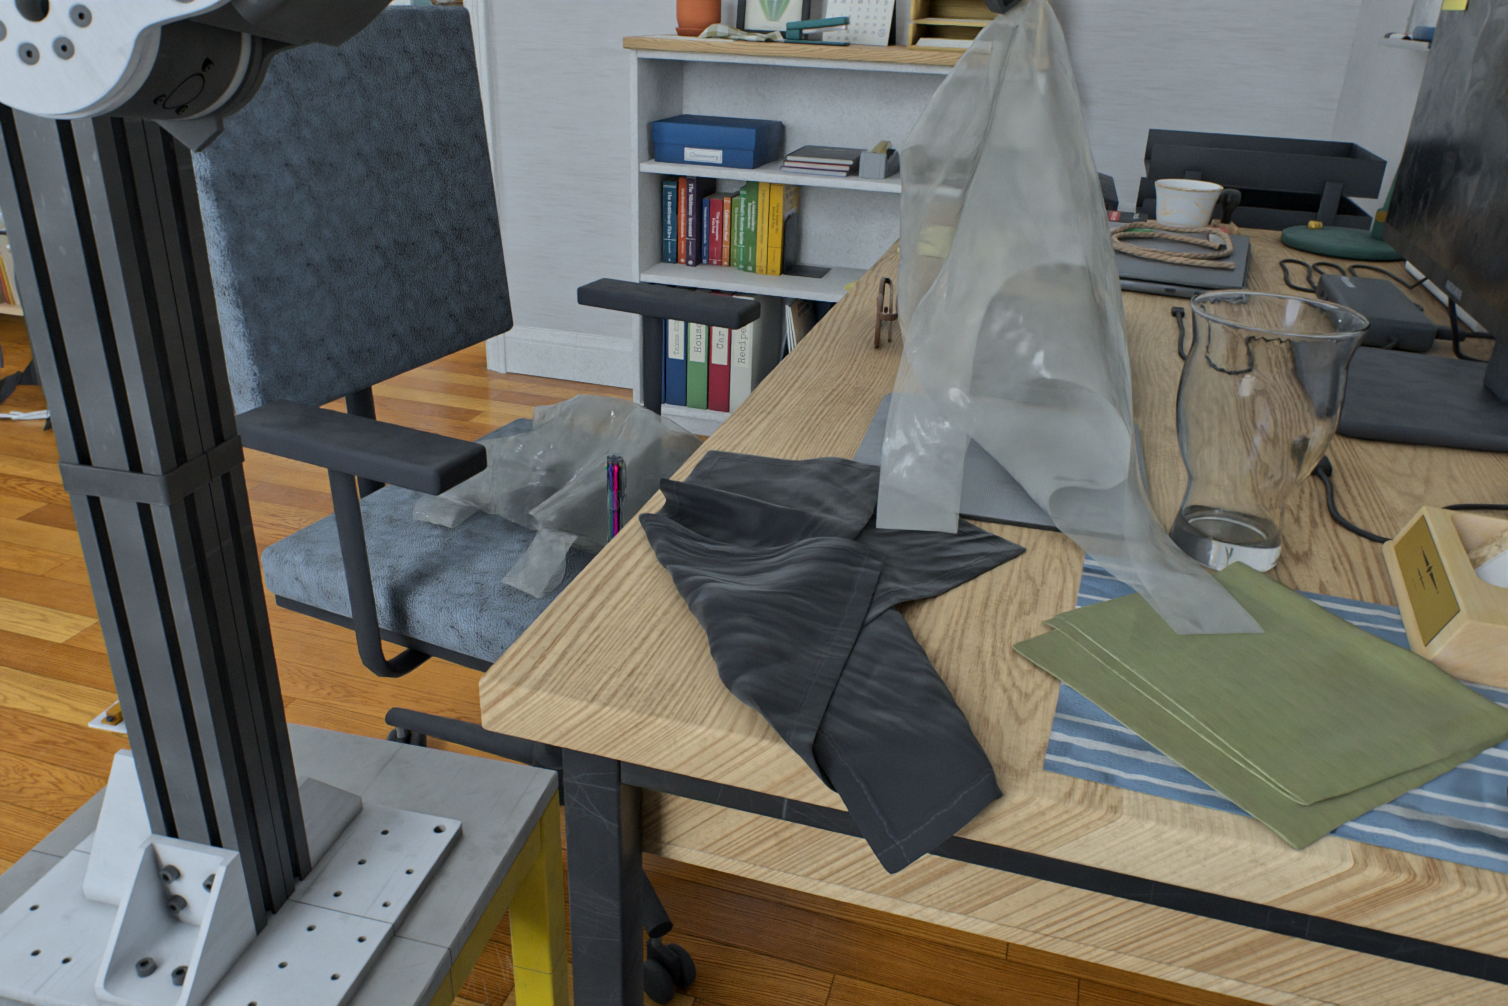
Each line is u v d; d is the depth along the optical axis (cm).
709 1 250.1
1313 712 48.7
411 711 152.9
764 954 129.4
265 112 107.8
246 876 66.4
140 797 65.4
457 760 86.1
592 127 285.5
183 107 35.1
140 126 51.1
